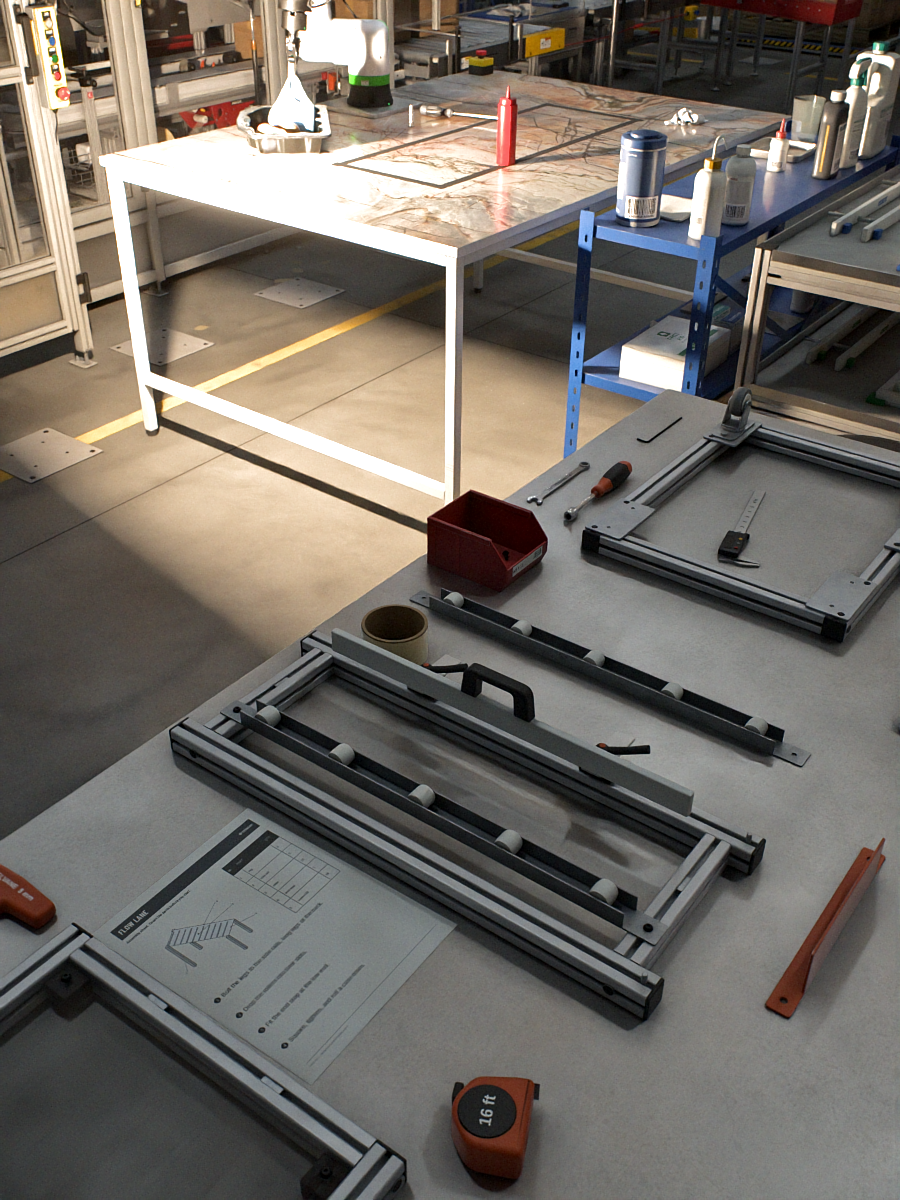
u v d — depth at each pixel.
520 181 3.319
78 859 1.240
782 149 3.308
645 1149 0.983
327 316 4.886
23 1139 0.984
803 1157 0.980
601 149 3.632
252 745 1.392
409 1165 0.969
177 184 3.318
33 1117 1.000
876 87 3.413
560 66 8.567
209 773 1.351
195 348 4.572
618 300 5.091
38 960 1.096
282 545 3.388
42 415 4.070
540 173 3.392
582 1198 0.948
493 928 1.161
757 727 1.393
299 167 3.408
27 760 2.622
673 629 1.599
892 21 10.103
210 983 1.113
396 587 1.675
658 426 2.119
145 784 1.335
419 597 1.651
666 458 2.016
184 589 3.193
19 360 4.458
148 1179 0.956
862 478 1.966
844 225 2.868
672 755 1.388
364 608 1.630
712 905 1.200
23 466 3.752
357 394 4.253
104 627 3.043
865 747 1.405
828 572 1.724
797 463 2.007
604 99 4.233
